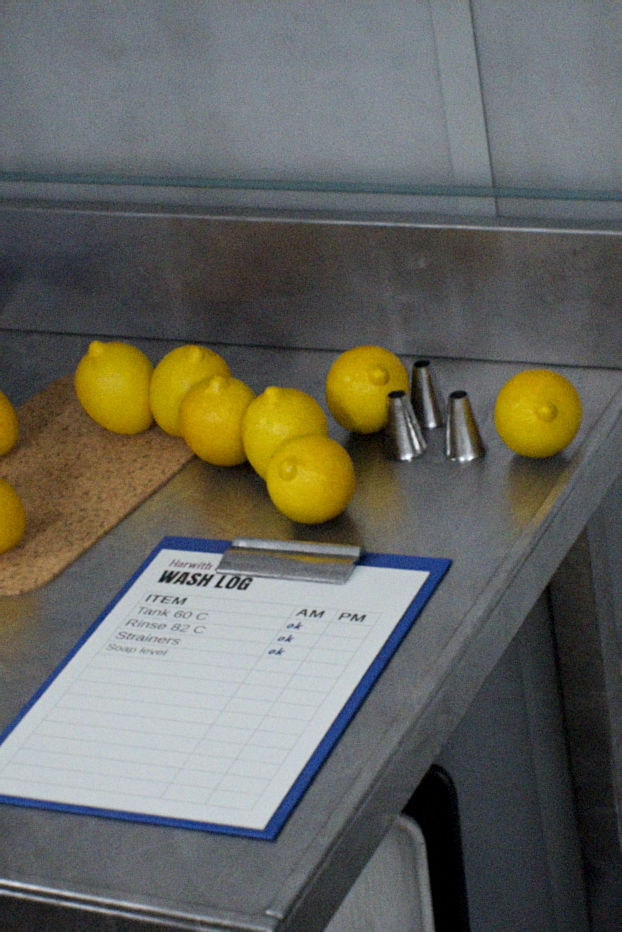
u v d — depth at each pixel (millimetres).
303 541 1759
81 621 1737
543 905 2297
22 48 2059
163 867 1474
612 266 1897
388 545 1761
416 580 1705
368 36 1912
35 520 1871
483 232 1931
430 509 1797
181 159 2046
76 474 1926
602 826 2056
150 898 1437
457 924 2042
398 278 1987
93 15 2012
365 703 1591
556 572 1943
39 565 1810
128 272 2102
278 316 2057
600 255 1896
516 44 1861
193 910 1421
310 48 1940
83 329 2155
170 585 1752
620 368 1941
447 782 1949
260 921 1402
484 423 1899
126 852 1493
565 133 1881
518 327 1961
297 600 1707
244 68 1975
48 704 1641
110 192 2095
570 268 1914
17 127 2103
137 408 1939
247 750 1558
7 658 1709
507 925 2330
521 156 1908
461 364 1993
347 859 1479
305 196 2012
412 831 1898
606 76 1843
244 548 1770
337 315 2031
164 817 1513
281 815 1495
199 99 2009
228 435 1855
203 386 1865
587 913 2278
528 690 2172
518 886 2299
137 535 1832
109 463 1933
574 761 2033
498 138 1909
